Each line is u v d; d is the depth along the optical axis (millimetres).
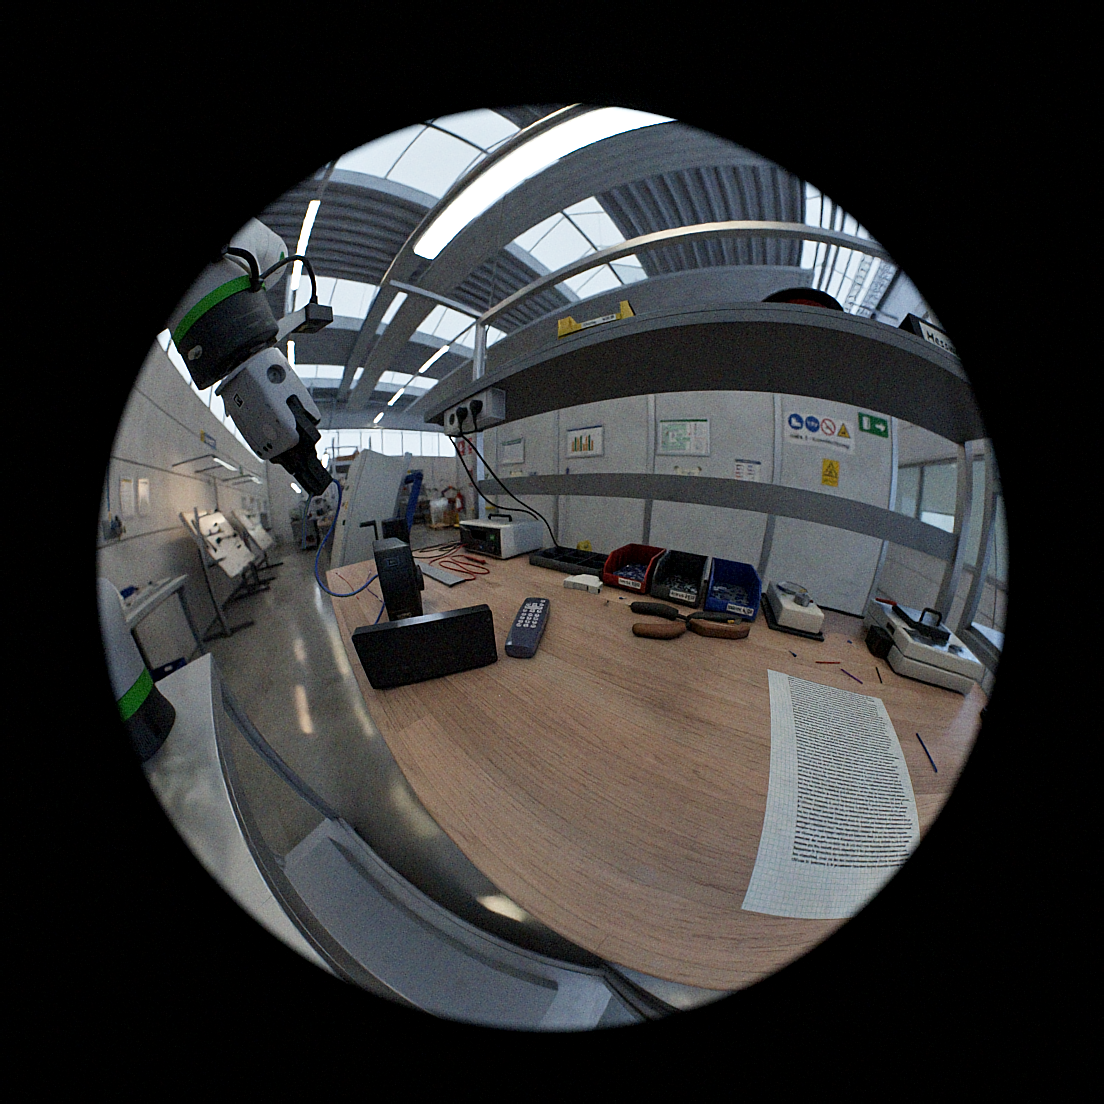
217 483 1650
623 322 298
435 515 7876
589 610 445
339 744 781
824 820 59
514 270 2822
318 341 3180
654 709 224
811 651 263
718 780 136
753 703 205
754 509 455
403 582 349
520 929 251
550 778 159
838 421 887
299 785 323
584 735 200
